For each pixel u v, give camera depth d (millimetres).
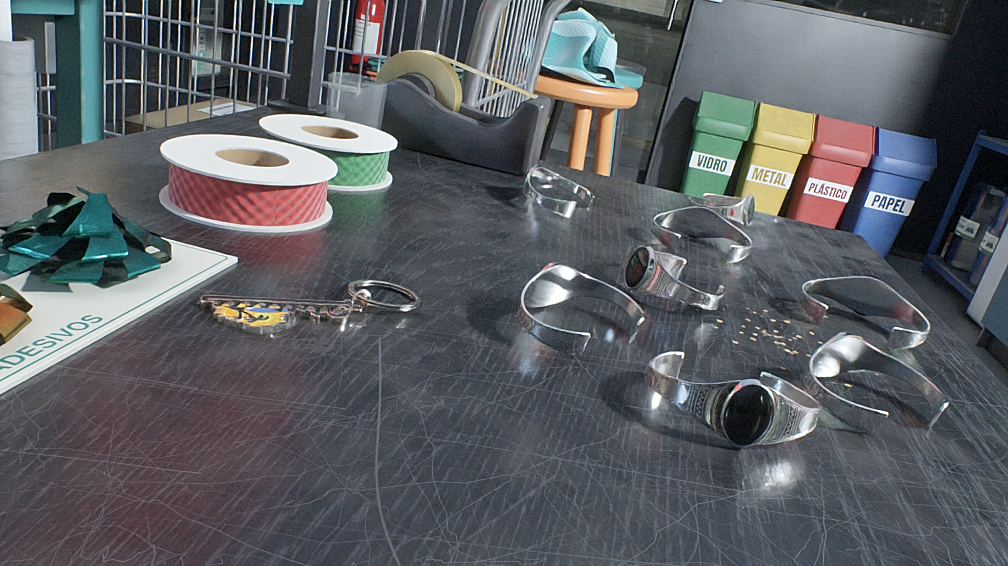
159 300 266
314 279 315
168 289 275
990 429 308
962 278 3286
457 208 454
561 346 291
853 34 3602
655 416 263
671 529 206
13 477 177
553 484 214
